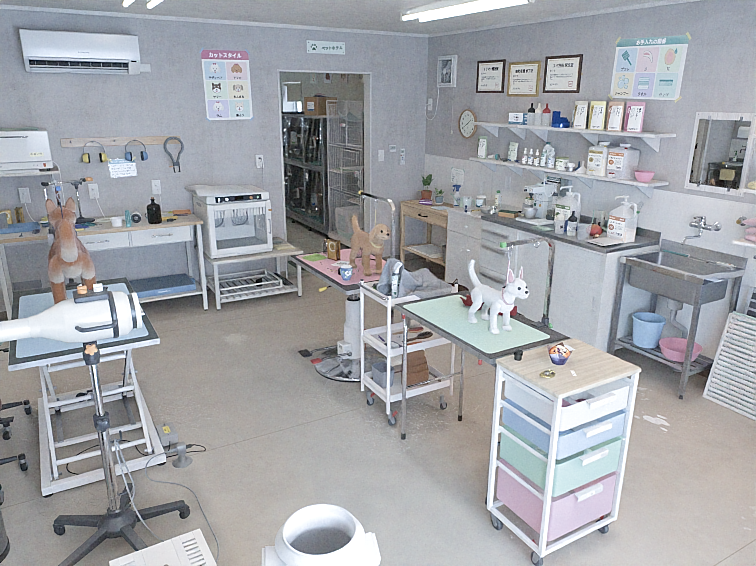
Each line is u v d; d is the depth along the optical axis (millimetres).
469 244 5327
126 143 4974
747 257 3651
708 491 2837
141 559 1968
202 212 5055
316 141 7909
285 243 5626
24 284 4668
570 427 2180
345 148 7474
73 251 2745
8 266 4791
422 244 6590
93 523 2458
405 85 6173
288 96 9829
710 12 3630
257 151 5570
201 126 5257
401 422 3412
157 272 5401
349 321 3995
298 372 4015
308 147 7875
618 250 3949
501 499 2533
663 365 4170
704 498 2787
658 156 4074
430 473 2954
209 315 5033
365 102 6100
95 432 3200
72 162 4825
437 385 3440
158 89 5002
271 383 3859
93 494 2777
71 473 2928
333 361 4077
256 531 2551
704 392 3719
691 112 3826
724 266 3702
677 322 3930
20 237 4278
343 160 7419
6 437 3181
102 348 2636
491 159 5360
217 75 5209
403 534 2541
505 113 5323
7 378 3894
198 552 2000
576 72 4567
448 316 2869
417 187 6587
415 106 6300
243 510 2679
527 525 2601
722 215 3748
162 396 3680
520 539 2519
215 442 3200
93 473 2830
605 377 2220
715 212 3784
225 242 5370
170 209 5311
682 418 3482
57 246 2948
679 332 4130
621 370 2278
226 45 5183
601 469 2359
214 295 5534
